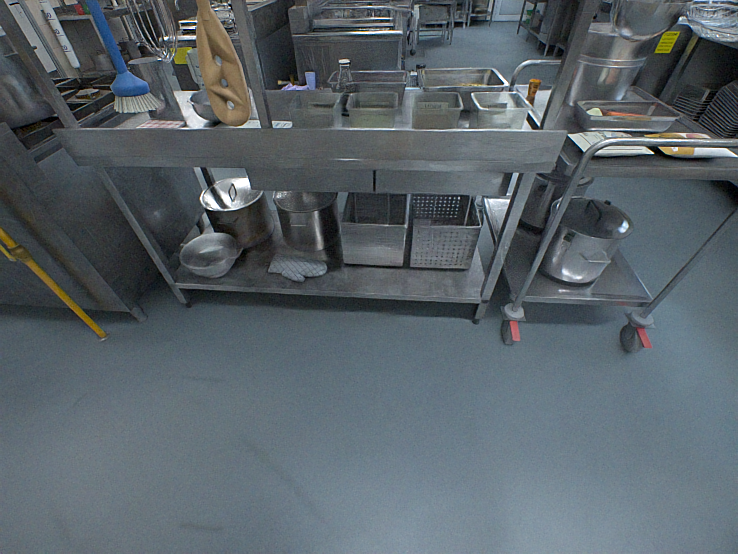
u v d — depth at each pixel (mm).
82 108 1290
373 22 2468
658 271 1839
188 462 1221
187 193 1945
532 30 5931
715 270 1831
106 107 1388
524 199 1112
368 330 1619
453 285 1543
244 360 1522
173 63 2701
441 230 1455
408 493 1131
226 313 1723
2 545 1054
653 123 1144
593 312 1652
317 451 1236
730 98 2293
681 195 2372
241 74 951
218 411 1355
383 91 1298
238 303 1770
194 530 1074
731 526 1030
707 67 2669
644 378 1396
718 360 1442
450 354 1511
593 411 1306
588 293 1431
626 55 1187
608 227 1292
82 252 1295
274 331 1632
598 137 1063
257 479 1175
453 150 987
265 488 1155
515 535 1039
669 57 2716
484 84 1398
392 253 1574
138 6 4978
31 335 1658
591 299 1396
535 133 929
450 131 948
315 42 2540
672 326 1577
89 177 1310
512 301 1720
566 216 1353
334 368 1479
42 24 4295
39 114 1163
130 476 1192
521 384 1397
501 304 1708
